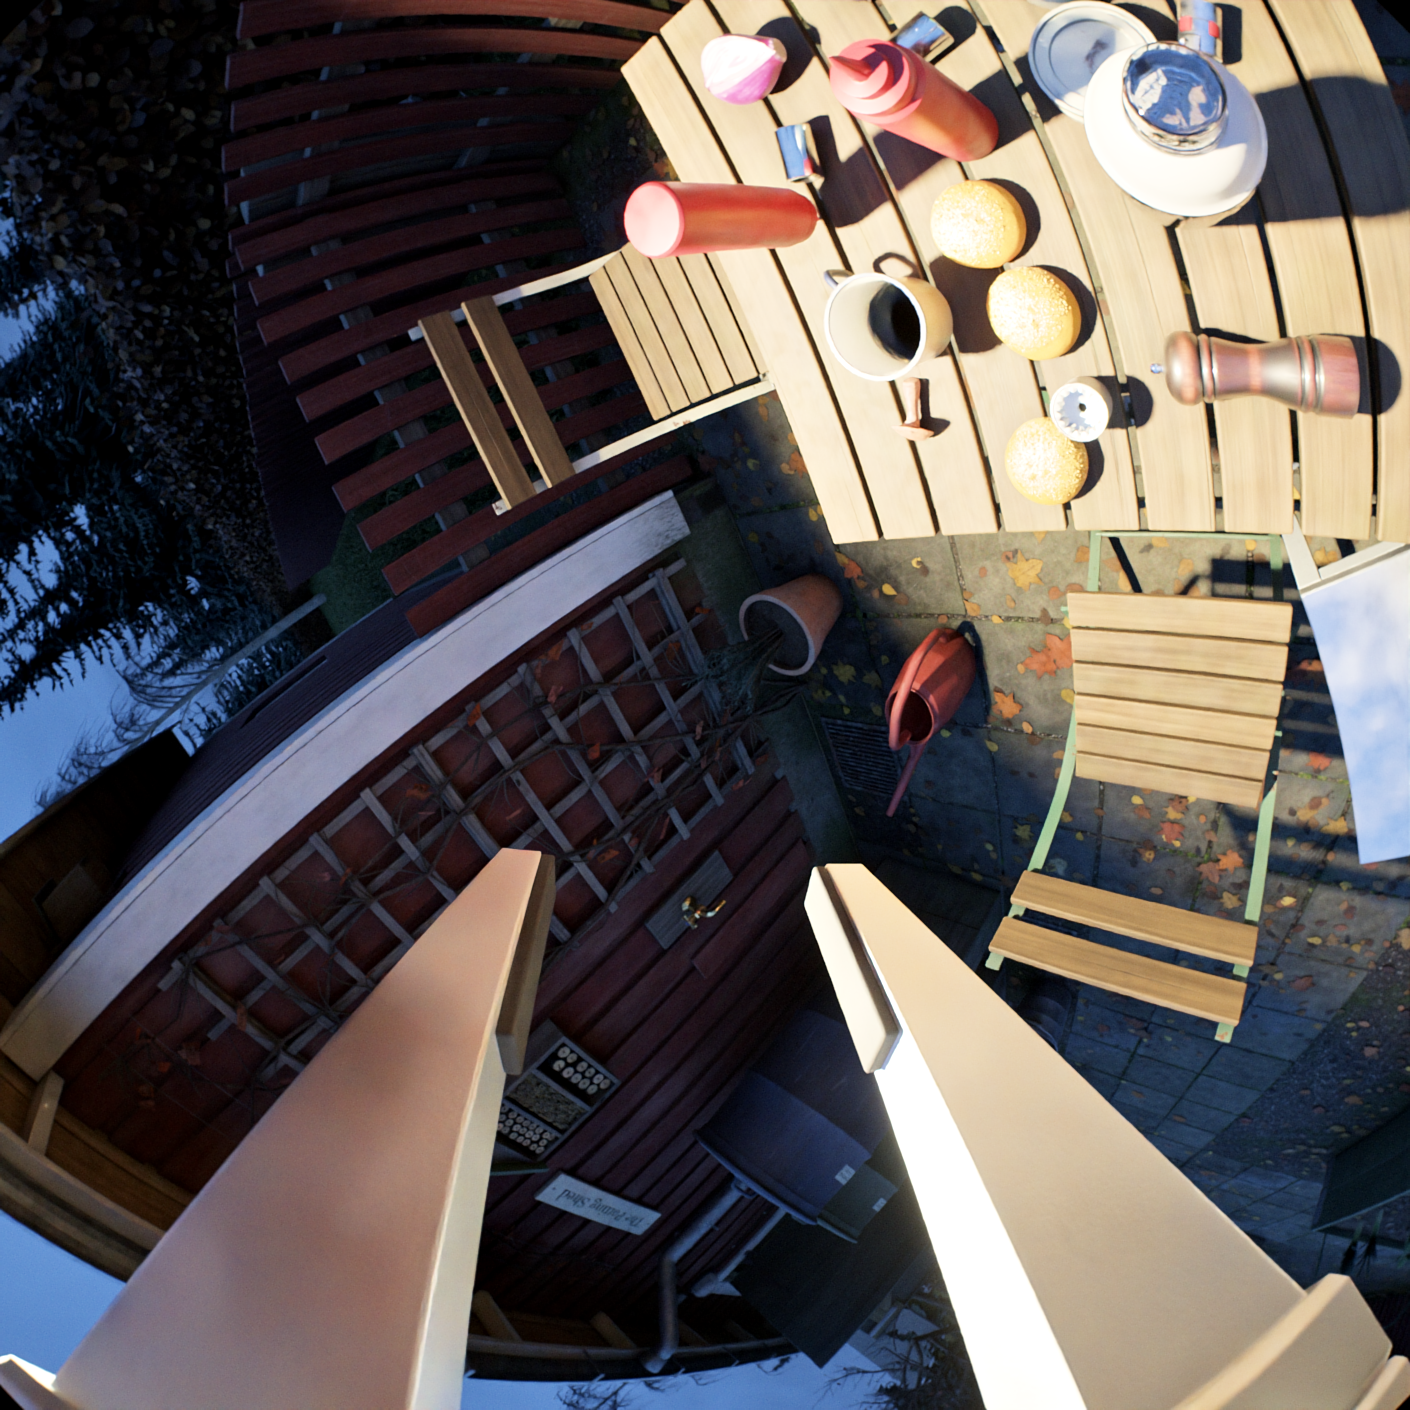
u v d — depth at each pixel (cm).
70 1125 50.7
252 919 93.5
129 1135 63.9
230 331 162.2
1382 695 28.4
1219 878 113.5
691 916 169.9
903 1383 427.1
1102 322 28.9
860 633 166.0
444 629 118.0
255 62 28.7
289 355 85.1
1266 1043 119.1
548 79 72.1
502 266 114.2
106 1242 34.8
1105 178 21.1
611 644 150.3
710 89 29.5
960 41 19.0
